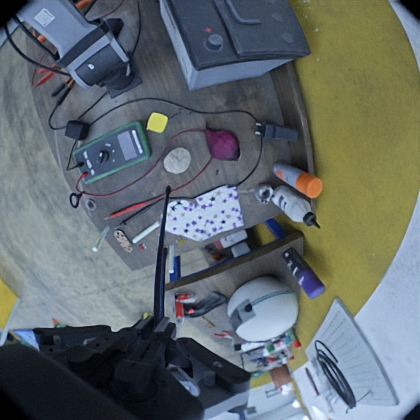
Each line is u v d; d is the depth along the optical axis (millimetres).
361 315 303
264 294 546
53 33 51
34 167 931
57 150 297
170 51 256
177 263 755
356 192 264
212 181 424
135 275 1688
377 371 165
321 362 385
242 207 476
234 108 347
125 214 421
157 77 283
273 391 6119
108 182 372
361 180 240
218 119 354
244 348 1157
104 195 382
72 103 257
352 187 271
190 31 135
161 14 190
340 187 310
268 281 599
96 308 1910
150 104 310
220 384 50
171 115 332
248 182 443
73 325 2146
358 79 141
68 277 1556
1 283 1297
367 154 202
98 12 138
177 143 365
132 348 85
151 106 313
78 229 1308
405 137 113
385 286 214
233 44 144
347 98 185
